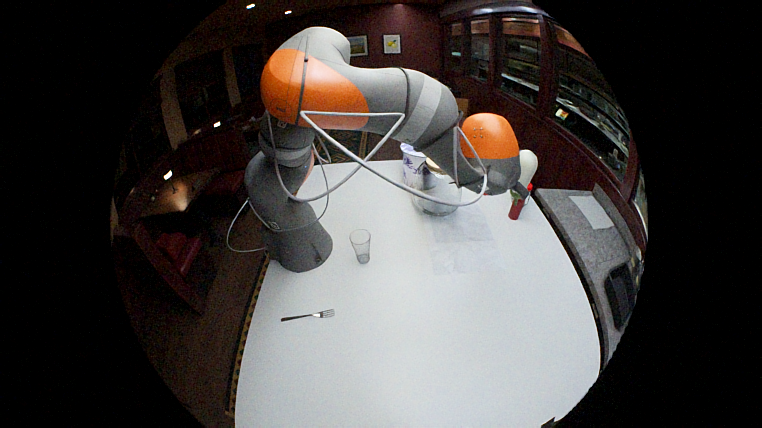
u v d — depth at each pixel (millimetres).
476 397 467
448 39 3893
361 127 347
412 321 673
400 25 4043
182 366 1115
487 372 519
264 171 582
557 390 393
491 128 372
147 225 1701
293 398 490
